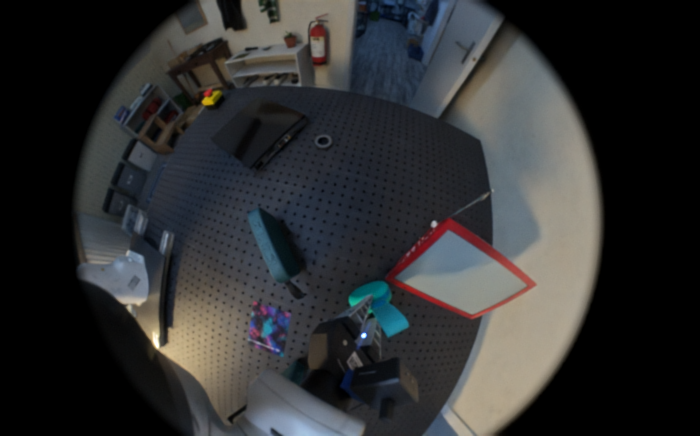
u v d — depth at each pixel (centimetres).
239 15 50.0
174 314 28.1
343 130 41.7
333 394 8.3
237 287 31.6
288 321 30.4
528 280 16.2
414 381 7.9
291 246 34.2
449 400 29.7
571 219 13.5
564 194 15.9
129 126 77.2
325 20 64.8
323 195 37.0
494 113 43.5
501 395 13.7
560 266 15.4
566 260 13.8
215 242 33.7
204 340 27.4
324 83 139.8
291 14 61.9
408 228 35.8
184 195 36.3
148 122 87.7
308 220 35.6
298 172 38.2
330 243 34.6
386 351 29.1
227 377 25.2
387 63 178.8
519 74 21.4
